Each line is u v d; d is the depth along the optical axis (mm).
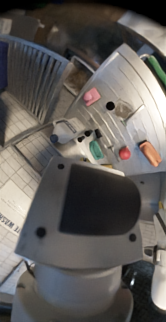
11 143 315
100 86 185
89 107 302
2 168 321
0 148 289
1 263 227
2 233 282
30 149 407
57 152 495
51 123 447
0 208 296
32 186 404
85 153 600
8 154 339
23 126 381
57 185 51
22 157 347
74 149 551
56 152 496
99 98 230
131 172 437
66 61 85
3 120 308
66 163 67
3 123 310
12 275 215
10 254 275
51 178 54
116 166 496
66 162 68
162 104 92
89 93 207
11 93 282
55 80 161
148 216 647
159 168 270
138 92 122
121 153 342
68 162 68
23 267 290
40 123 424
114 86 157
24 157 359
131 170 427
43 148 450
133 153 343
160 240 94
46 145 461
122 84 133
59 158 71
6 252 266
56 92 219
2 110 294
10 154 345
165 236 87
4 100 287
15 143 332
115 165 494
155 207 633
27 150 397
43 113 342
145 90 99
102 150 480
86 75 424
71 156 531
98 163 596
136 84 102
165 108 93
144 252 118
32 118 411
